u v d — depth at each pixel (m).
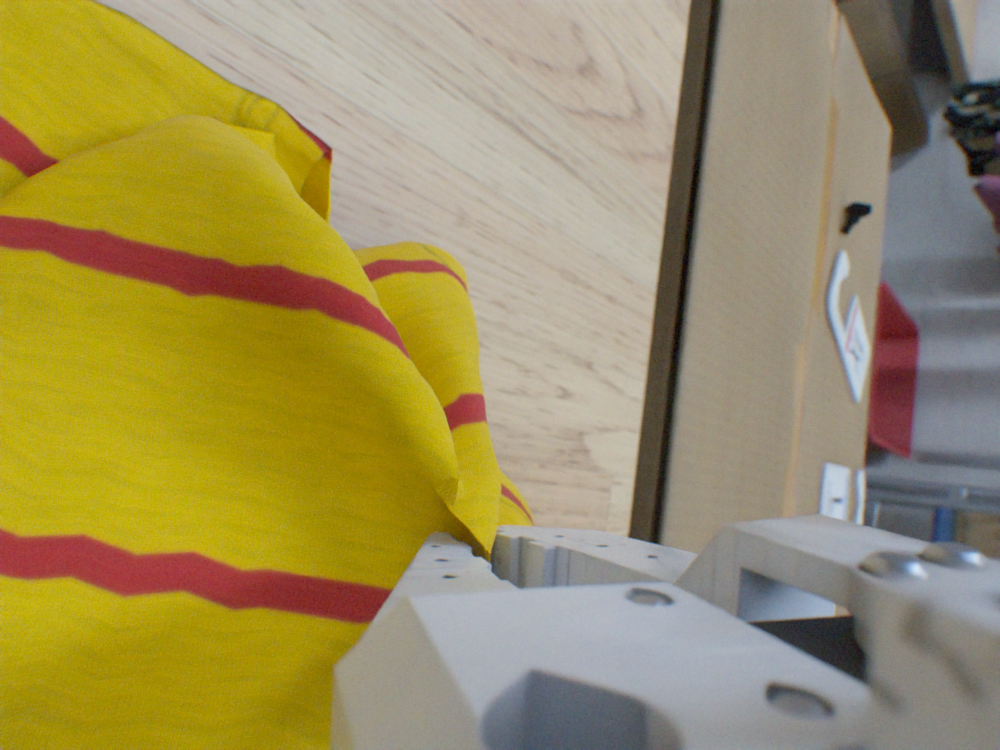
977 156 1.935
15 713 0.103
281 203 0.136
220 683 0.112
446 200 0.246
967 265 2.221
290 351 0.131
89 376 0.127
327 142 0.207
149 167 0.138
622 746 0.052
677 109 0.380
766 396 0.470
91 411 0.125
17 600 0.107
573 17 0.301
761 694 0.053
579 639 0.060
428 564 0.107
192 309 0.133
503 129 0.268
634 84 0.342
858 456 0.663
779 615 0.089
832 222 0.577
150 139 0.143
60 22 0.151
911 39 2.345
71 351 0.126
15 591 0.107
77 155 0.139
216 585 0.120
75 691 0.106
